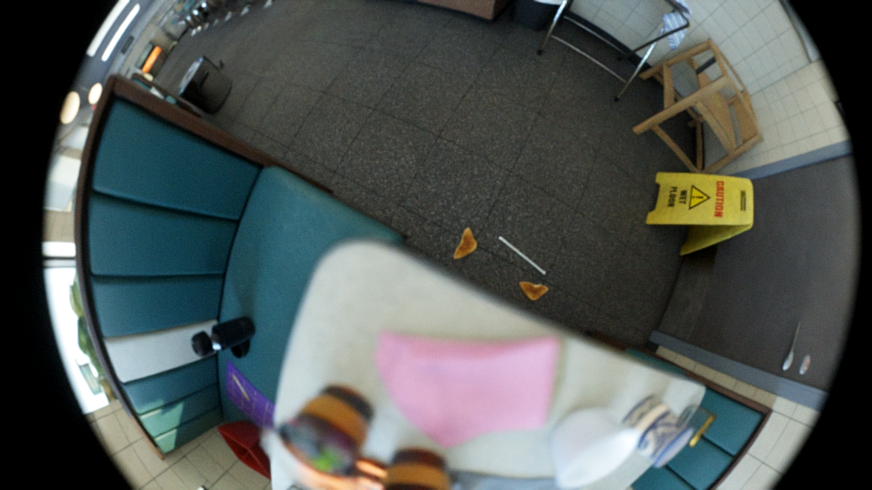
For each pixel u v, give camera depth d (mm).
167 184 211
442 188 970
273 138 967
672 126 1008
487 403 191
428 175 971
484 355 180
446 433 195
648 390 211
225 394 471
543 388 188
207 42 1001
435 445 206
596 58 1011
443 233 964
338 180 965
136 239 137
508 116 985
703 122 905
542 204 974
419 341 194
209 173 328
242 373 480
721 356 415
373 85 982
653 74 901
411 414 199
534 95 991
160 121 130
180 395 225
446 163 974
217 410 423
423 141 976
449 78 988
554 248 969
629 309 965
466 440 205
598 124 993
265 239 497
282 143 967
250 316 489
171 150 192
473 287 227
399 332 210
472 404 190
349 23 997
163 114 128
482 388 193
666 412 160
